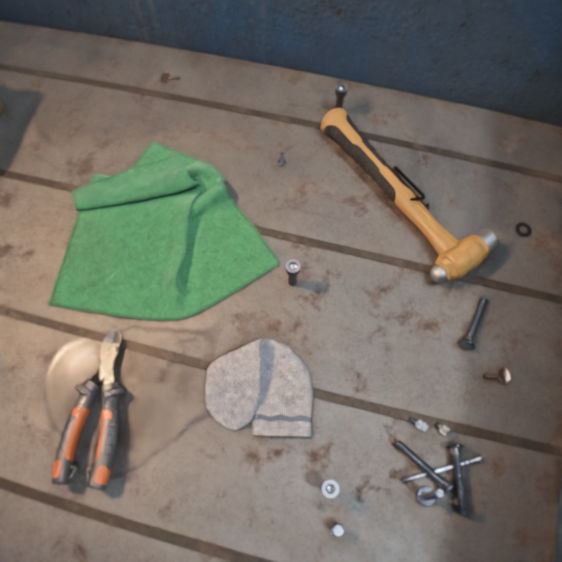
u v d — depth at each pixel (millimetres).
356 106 765
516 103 745
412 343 619
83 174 711
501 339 622
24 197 696
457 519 540
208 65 795
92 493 546
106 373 586
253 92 773
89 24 809
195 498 546
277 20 717
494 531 535
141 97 768
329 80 785
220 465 560
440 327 627
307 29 719
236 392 577
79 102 764
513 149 737
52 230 675
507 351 616
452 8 629
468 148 736
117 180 699
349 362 609
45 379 595
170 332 621
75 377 597
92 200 677
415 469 561
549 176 717
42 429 572
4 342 613
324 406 588
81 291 638
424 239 676
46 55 804
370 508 544
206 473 557
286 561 522
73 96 769
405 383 599
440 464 563
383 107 765
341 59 756
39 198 695
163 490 549
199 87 777
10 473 552
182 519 537
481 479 556
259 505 544
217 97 769
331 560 523
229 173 714
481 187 710
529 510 543
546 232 682
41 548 522
